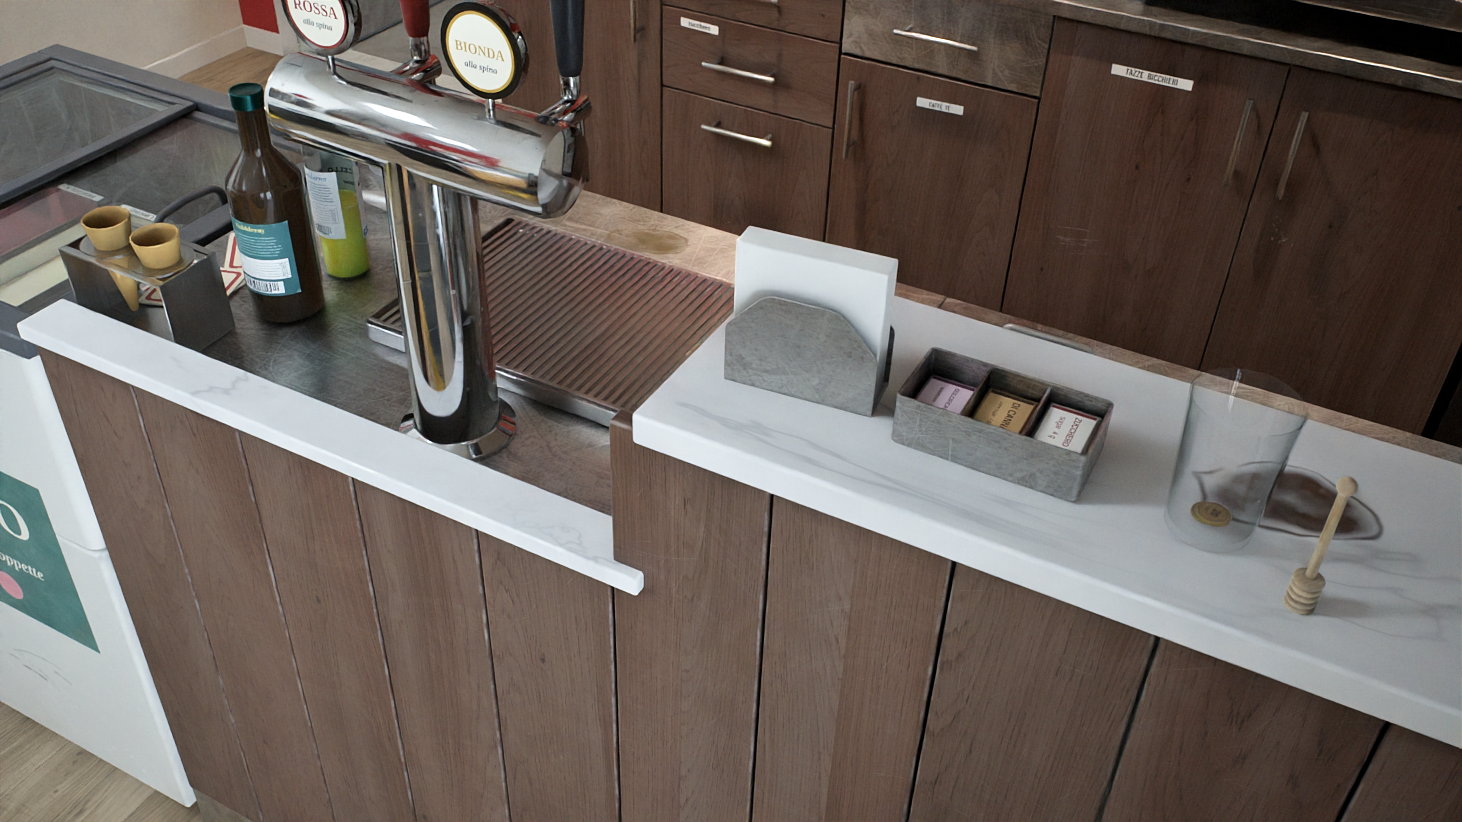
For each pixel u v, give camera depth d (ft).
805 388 3.383
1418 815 2.889
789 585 3.479
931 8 8.306
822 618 3.485
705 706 3.945
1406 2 7.095
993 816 3.577
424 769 5.031
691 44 9.299
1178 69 7.772
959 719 3.437
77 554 5.507
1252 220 8.037
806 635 3.553
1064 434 3.145
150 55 13.301
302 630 4.911
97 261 4.589
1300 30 7.556
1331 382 8.344
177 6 13.410
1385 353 8.078
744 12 8.961
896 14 8.440
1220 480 3.198
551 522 3.904
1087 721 3.220
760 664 3.741
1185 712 3.054
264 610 4.971
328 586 4.645
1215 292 8.398
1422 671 2.725
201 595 5.158
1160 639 2.982
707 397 3.406
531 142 3.494
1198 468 3.232
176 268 4.562
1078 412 3.216
